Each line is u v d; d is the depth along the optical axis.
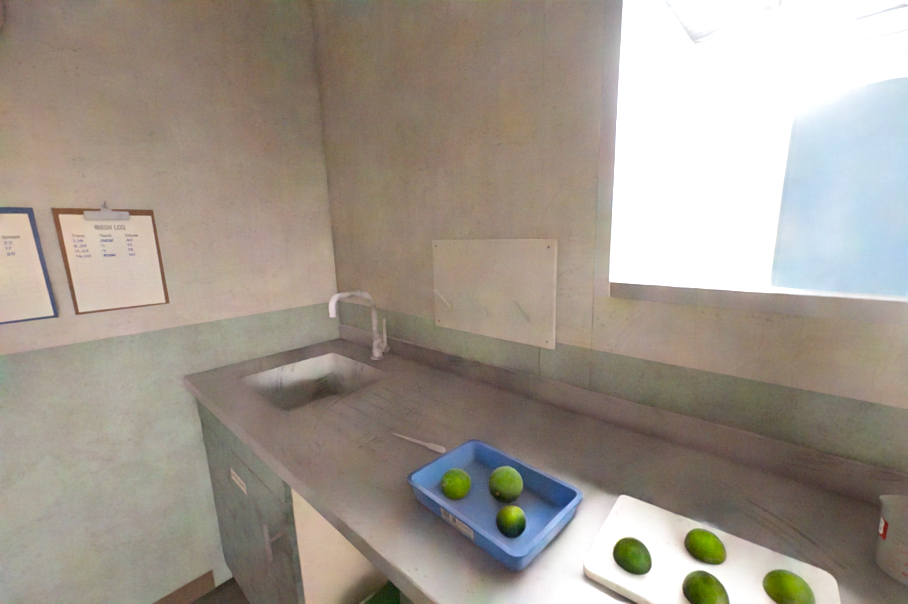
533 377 1.094
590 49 0.859
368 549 0.610
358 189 1.530
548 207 0.990
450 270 1.245
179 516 1.399
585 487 0.721
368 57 1.361
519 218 1.054
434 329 1.362
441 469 0.747
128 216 1.181
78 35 1.082
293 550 0.953
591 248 0.932
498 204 1.093
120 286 1.191
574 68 0.889
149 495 1.325
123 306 1.202
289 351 1.610
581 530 0.619
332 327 1.771
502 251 1.095
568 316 1.003
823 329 0.675
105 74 1.130
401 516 0.659
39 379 1.101
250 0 1.383
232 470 1.202
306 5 1.527
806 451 0.709
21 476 1.096
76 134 1.100
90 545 1.224
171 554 1.394
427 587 0.526
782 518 0.634
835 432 0.687
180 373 1.352
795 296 0.692
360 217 1.552
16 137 1.020
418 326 1.419
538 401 1.086
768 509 0.655
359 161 1.496
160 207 1.259
